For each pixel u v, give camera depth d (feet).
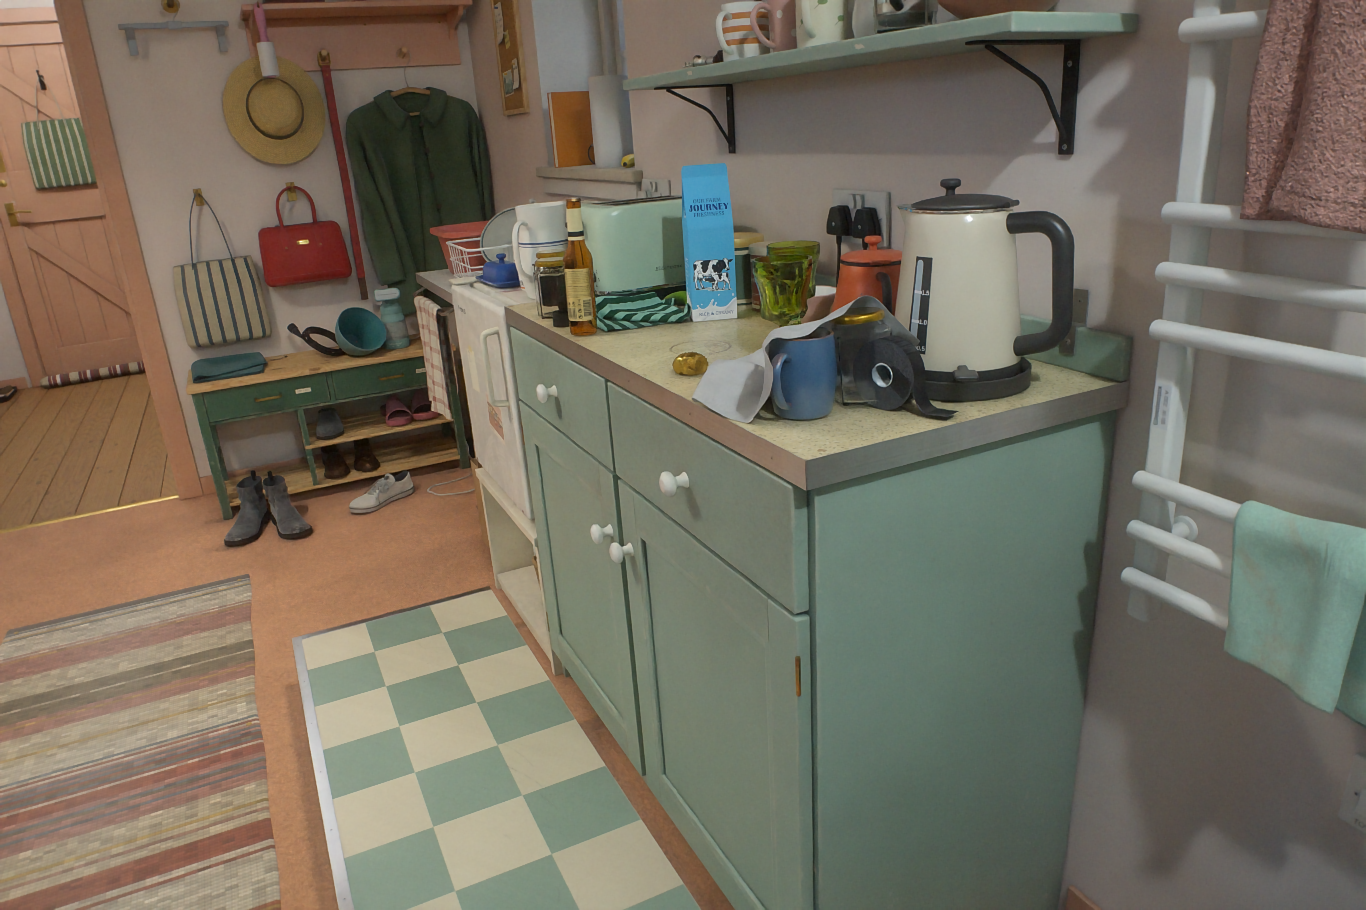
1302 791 3.363
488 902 5.052
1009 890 4.471
